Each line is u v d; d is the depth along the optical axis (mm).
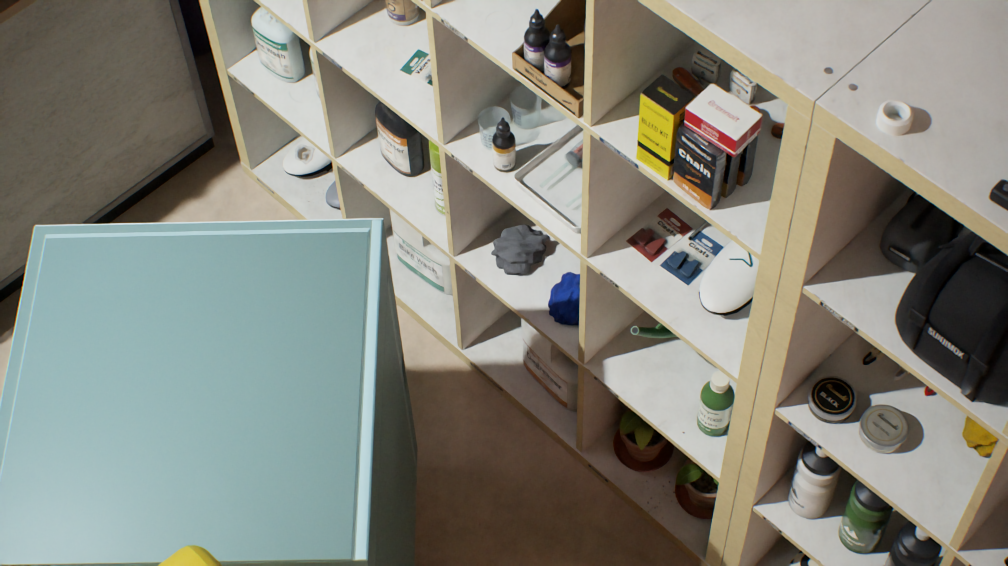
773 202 2214
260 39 3391
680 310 2695
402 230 3481
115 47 3402
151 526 2356
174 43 3532
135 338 2539
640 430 3186
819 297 2283
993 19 2069
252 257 2620
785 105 2482
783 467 2870
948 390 2194
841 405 2554
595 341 3018
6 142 3333
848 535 2786
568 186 2842
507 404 3452
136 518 2363
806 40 2057
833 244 2283
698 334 2667
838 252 2324
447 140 2903
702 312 2691
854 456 2534
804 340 2472
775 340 2445
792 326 2382
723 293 2654
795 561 3121
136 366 2510
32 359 2522
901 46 2048
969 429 2532
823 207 2149
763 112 2475
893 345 2236
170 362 2512
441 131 2875
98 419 2458
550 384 3371
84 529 2356
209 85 3979
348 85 3217
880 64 2032
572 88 2507
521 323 3332
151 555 2330
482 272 3174
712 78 2497
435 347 3537
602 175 2603
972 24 2065
